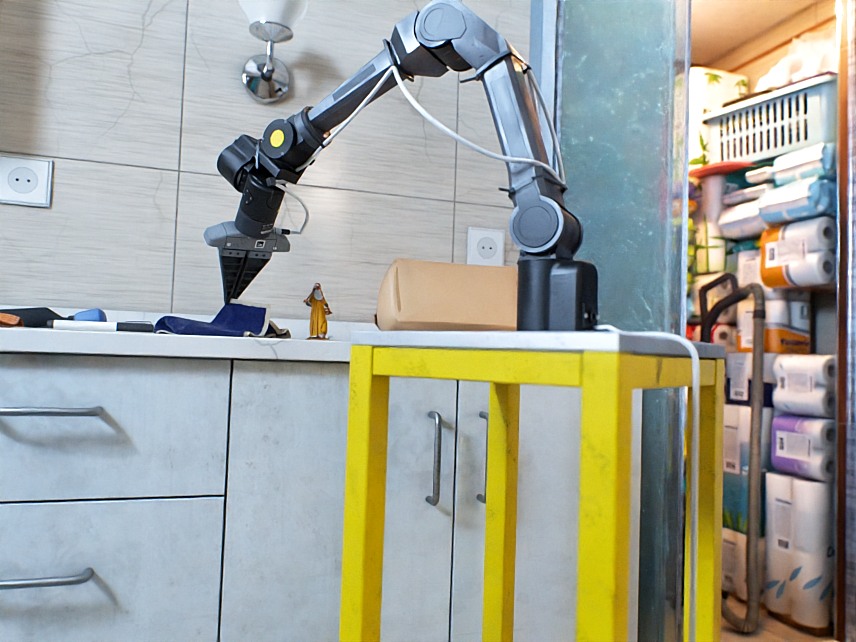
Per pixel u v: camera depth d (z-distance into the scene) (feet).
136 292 4.408
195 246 4.532
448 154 5.131
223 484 3.042
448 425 3.390
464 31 2.581
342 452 3.217
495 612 3.027
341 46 4.896
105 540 2.883
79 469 2.861
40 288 4.233
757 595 7.107
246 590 3.058
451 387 3.402
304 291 4.752
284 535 3.119
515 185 2.452
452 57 2.741
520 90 2.537
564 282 2.369
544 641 3.517
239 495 3.062
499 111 2.549
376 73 2.845
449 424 3.392
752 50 9.506
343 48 4.901
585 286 2.369
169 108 4.510
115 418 2.911
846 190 6.993
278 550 3.108
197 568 2.995
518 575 3.483
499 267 3.768
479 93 5.229
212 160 4.586
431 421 3.362
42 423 2.823
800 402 7.252
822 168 7.179
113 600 2.885
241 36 4.675
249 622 3.057
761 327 7.741
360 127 4.921
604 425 1.797
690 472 2.537
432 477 3.354
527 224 2.413
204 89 4.585
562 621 3.554
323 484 3.183
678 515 5.751
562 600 3.558
